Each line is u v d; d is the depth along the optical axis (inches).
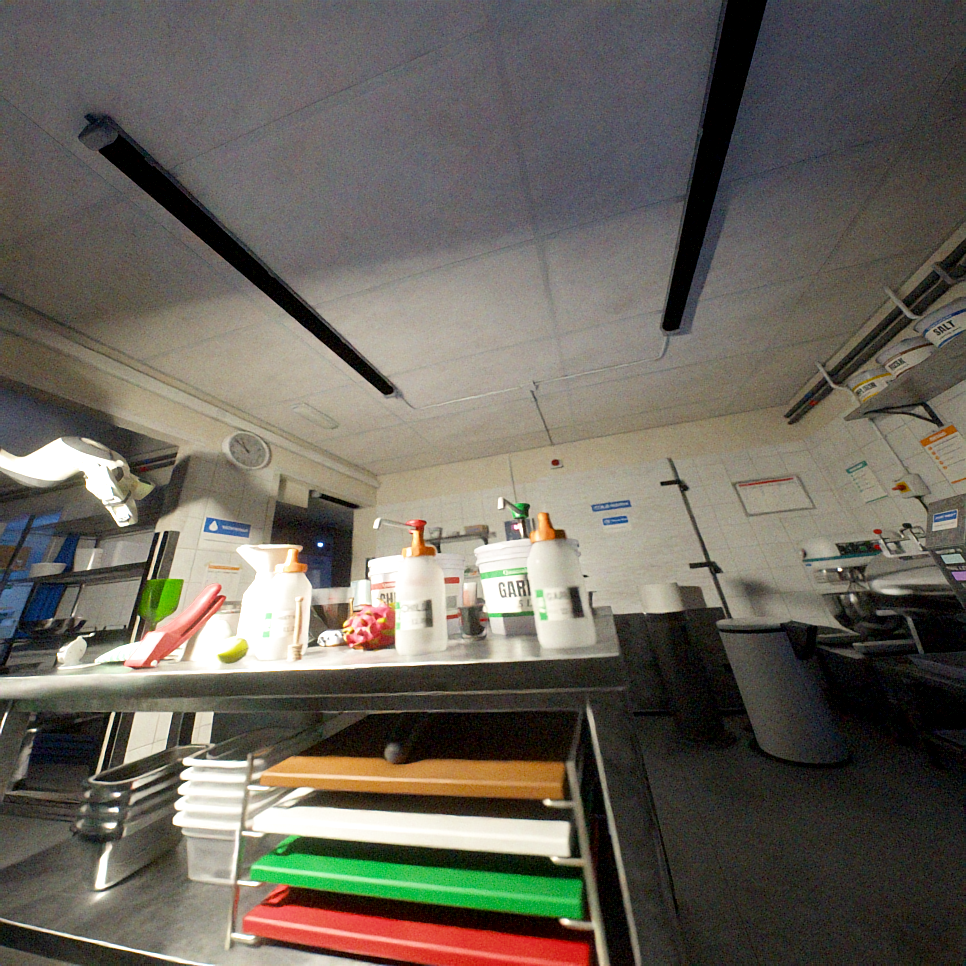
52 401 60.68
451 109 38.83
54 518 168.08
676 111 40.54
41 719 73.01
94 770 54.74
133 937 17.04
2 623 169.13
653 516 110.80
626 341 79.65
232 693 18.94
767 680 67.15
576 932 14.54
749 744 70.69
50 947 17.32
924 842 41.74
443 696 17.36
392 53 34.26
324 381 84.47
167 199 42.38
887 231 57.68
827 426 100.26
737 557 103.59
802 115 41.69
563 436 126.63
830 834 44.75
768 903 36.03
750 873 40.04
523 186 47.05
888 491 85.20
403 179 45.14
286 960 15.41
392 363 80.27
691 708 75.42
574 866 15.69
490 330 72.83
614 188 48.28
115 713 57.75
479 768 17.55
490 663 16.21
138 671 21.79
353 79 35.82
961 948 29.59
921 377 60.72
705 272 63.09
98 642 87.05
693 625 96.94
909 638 79.08
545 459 132.01
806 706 63.83
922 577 54.79
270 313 63.84
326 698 18.80
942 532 47.15
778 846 43.67
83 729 71.16
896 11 33.74
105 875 20.35
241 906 18.59
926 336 57.81
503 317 69.68
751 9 31.33
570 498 120.05
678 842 46.09
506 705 16.50
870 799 50.68
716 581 102.64
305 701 19.03
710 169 44.30
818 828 46.04
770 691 66.47
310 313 62.50
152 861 22.42
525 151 43.29
